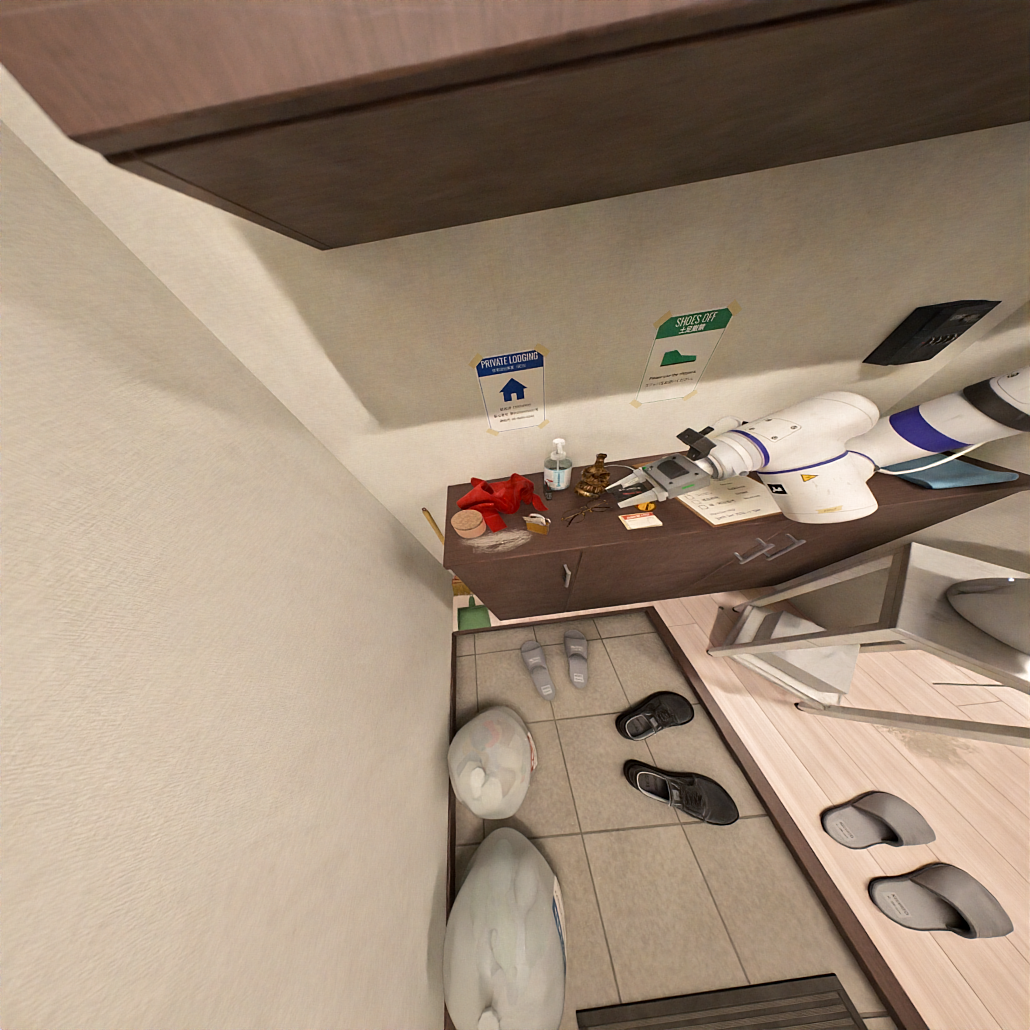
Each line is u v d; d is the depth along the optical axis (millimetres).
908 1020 498
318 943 353
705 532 535
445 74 121
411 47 112
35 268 255
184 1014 234
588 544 541
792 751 785
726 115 192
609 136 193
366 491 765
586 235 368
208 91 116
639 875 676
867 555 834
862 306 485
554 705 976
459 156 186
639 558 648
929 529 697
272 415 495
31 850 187
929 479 536
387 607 723
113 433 280
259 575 397
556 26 112
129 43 106
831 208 370
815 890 623
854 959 563
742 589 1118
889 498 529
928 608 470
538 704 985
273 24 106
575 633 1151
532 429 649
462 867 723
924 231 402
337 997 360
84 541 244
